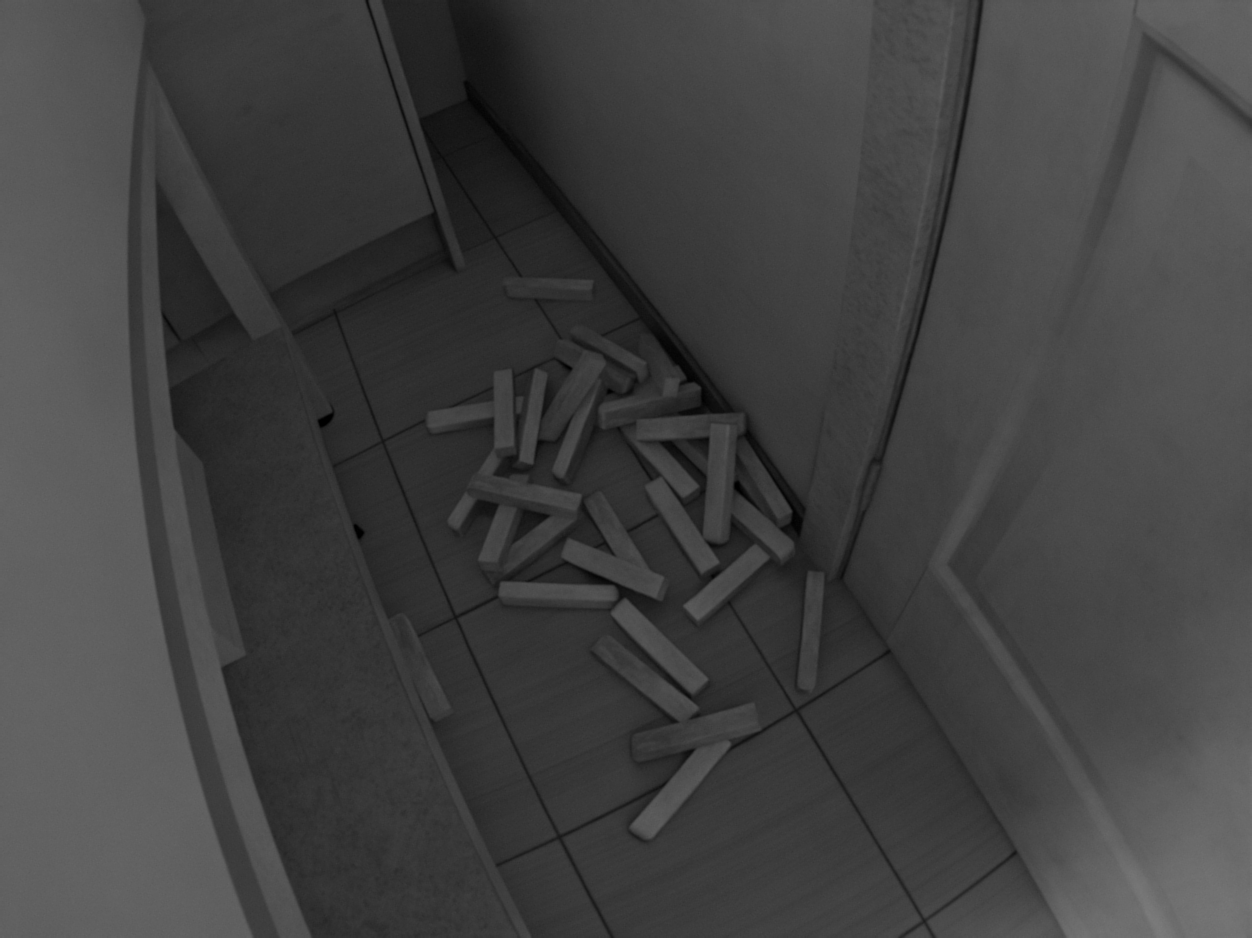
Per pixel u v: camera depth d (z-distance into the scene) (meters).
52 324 0.277
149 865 0.180
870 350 0.676
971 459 0.624
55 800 0.153
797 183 0.687
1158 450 0.404
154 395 0.431
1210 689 0.404
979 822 0.828
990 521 0.646
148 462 0.356
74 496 0.248
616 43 0.890
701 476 1.149
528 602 1.063
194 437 1.005
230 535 0.911
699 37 0.705
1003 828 0.816
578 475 1.176
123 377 0.348
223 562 0.891
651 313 1.255
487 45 1.431
